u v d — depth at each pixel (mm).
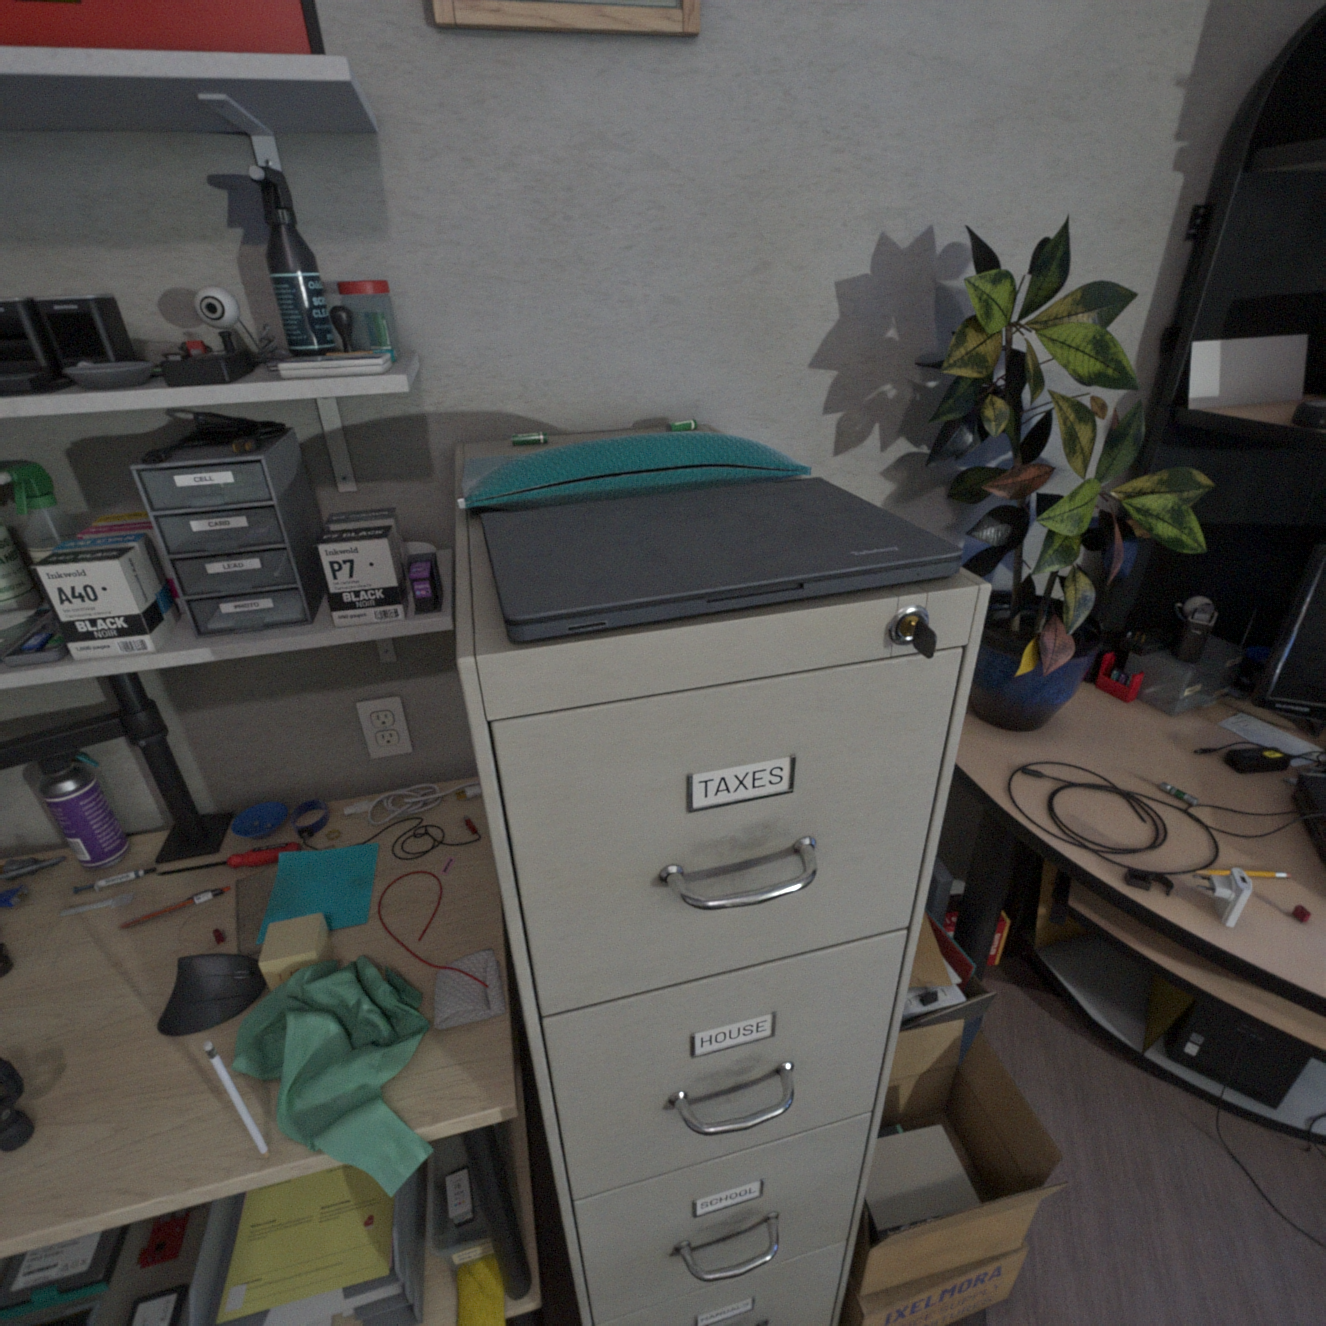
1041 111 1021
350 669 1146
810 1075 756
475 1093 778
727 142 942
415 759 1251
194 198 834
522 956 568
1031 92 1006
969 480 1192
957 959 1370
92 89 624
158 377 784
